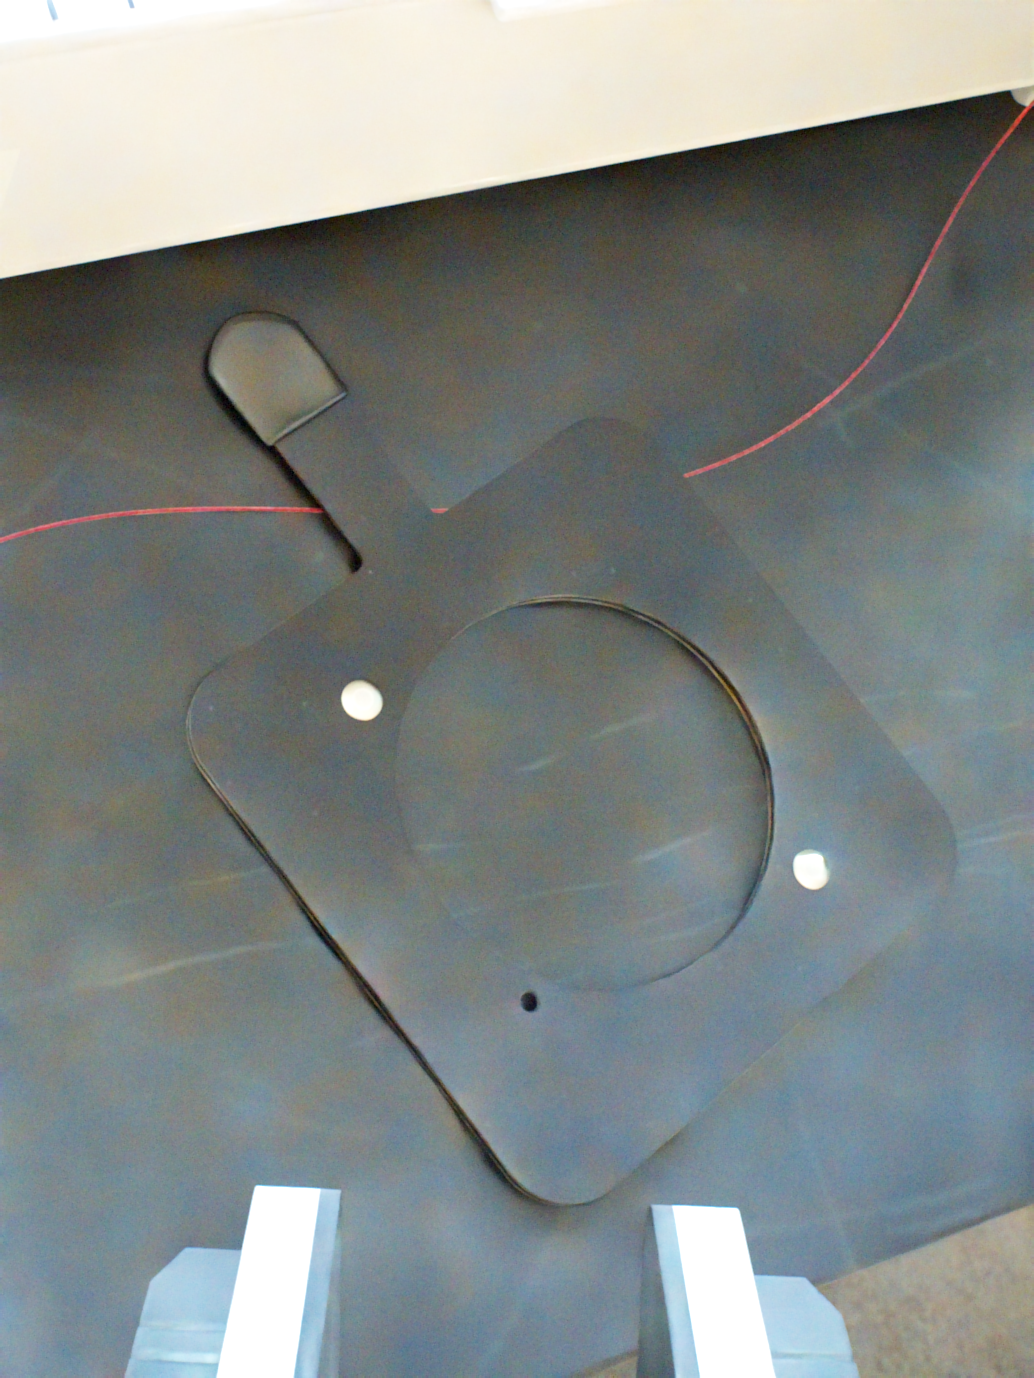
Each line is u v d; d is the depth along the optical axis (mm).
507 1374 332
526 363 386
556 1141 342
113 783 342
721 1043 354
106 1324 317
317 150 336
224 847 344
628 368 392
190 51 294
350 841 347
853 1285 1141
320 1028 340
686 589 378
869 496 398
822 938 365
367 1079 339
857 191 418
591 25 327
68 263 345
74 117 300
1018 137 433
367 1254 331
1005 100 435
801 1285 170
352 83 319
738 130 385
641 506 380
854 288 411
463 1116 341
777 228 410
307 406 367
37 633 346
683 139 381
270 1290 160
